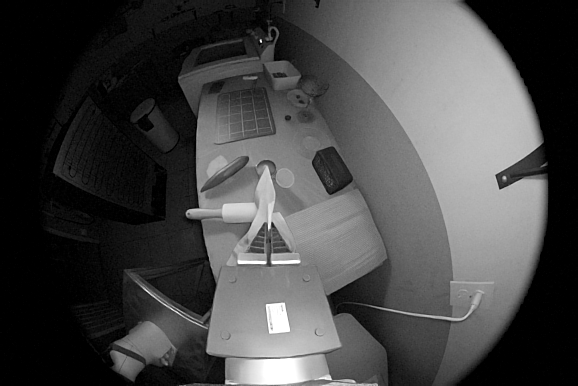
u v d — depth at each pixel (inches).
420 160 8.98
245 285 3.68
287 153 18.70
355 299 24.87
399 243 12.80
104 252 30.01
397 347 11.00
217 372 24.37
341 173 14.81
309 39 16.32
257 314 2.91
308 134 19.93
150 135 38.18
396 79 8.18
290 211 16.46
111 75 22.11
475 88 2.65
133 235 37.91
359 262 12.90
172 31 28.98
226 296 3.22
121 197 21.95
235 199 16.10
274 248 5.56
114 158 19.49
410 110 8.34
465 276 4.98
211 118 19.28
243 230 15.18
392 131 10.91
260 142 18.77
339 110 17.46
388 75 8.69
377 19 5.78
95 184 13.05
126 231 37.45
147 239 39.09
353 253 13.00
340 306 34.80
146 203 32.55
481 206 4.34
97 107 9.82
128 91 42.10
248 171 17.32
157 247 39.16
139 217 31.47
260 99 21.32
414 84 6.92
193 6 21.43
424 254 9.56
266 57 23.78
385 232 14.86
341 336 11.86
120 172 22.01
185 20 27.15
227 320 2.58
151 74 44.62
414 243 10.78
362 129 14.68
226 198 15.99
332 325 2.72
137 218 31.76
